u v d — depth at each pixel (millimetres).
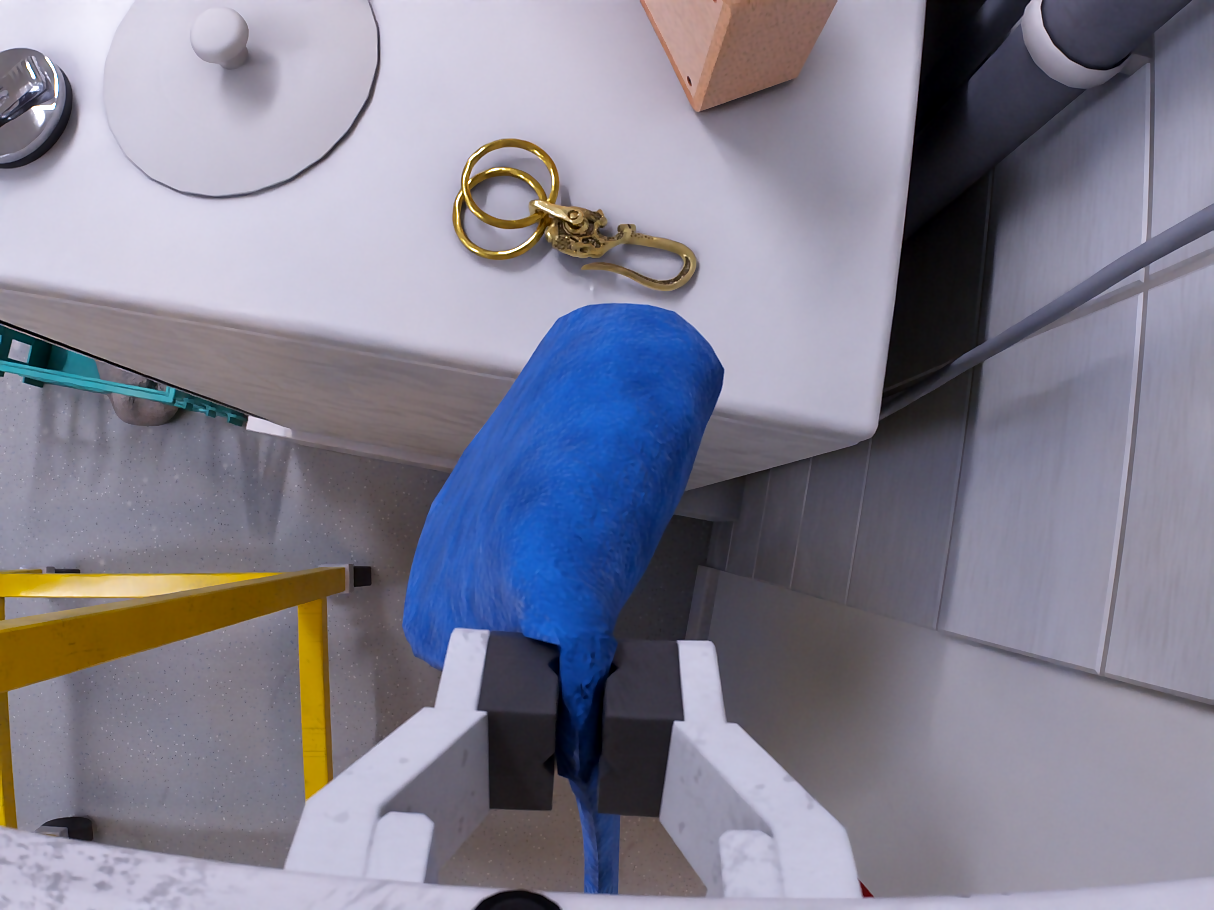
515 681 111
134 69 321
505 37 332
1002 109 379
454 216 322
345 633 1188
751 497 995
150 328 373
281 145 321
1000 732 374
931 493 495
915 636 491
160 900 70
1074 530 340
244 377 514
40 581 978
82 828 1101
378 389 452
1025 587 370
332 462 1207
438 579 167
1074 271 372
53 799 1148
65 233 319
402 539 1202
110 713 1164
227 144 320
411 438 788
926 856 416
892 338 610
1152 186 319
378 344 322
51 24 325
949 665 440
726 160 332
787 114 334
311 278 321
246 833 1159
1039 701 348
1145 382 307
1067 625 331
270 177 321
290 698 1178
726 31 269
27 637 413
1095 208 360
